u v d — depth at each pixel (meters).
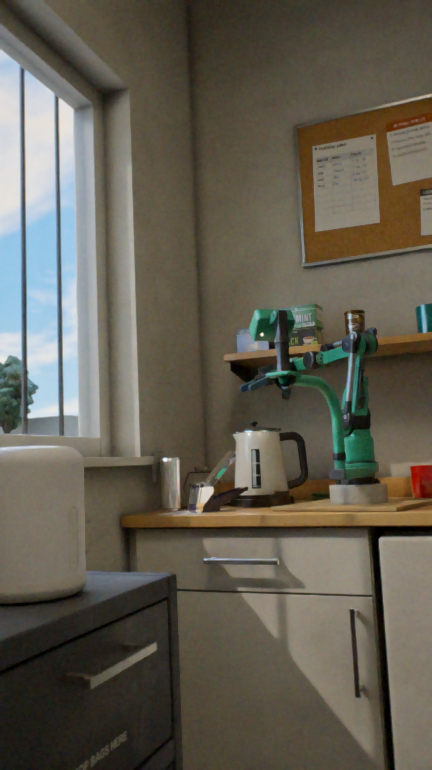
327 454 2.176
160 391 2.045
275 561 1.569
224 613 1.646
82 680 0.747
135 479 1.855
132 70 2.058
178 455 2.124
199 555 1.685
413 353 2.105
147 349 1.989
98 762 0.804
